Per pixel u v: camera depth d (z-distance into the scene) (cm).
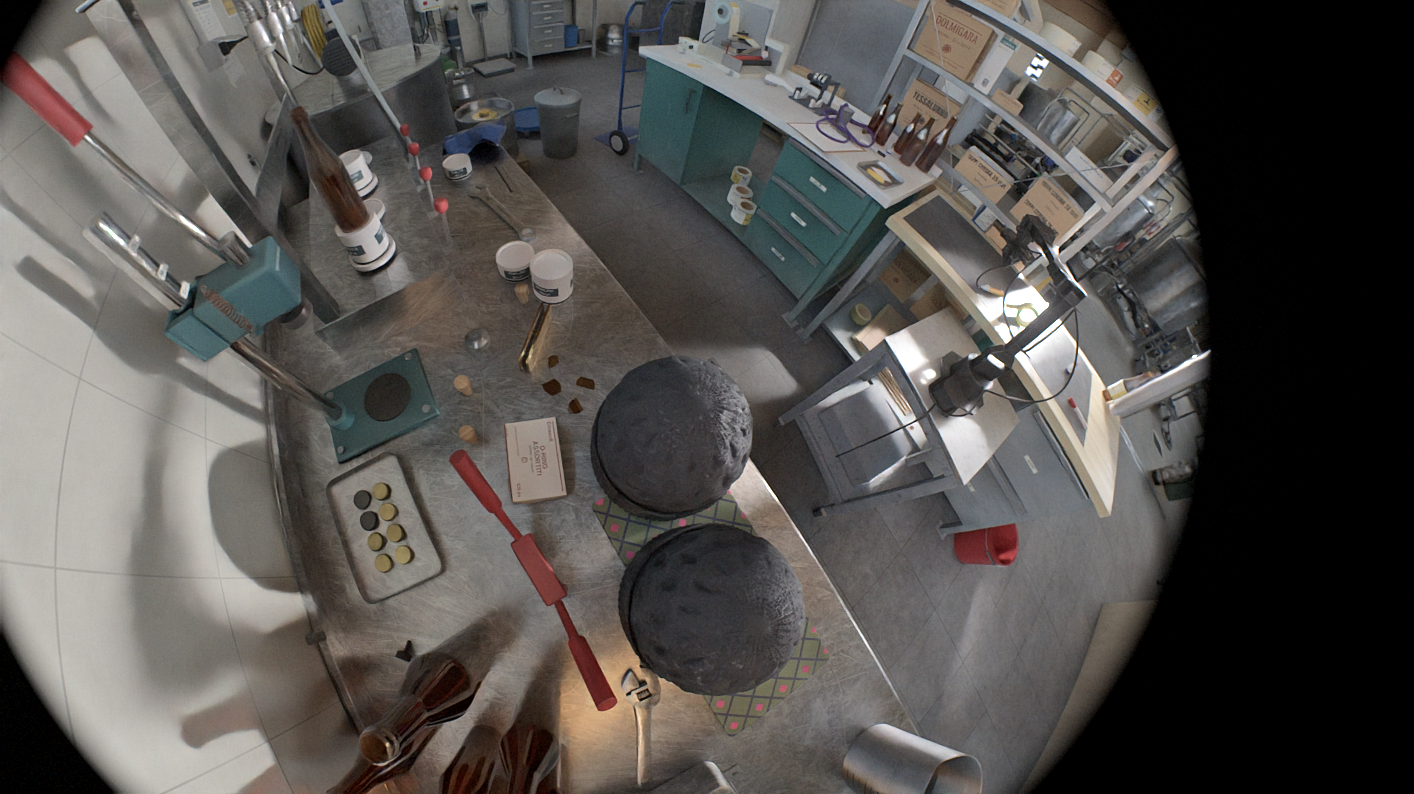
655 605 31.9
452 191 89.4
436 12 294.7
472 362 63.8
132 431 23.2
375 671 37.7
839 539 120.8
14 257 10.9
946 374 74.7
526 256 71.1
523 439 52.4
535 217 83.0
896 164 110.4
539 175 237.8
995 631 83.1
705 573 30.6
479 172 93.6
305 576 40.2
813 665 36.8
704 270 192.9
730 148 194.8
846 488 112.0
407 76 88.4
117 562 15.3
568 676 39.0
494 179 91.5
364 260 58.4
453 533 49.3
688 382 38.5
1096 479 44.9
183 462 29.6
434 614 43.0
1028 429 69.0
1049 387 62.5
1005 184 84.3
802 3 206.4
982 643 82.1
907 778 17.0
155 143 34.6
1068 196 65.9
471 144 96.8
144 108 31.1
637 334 66.6
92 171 21.2
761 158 259.4
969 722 63.0
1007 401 70.0
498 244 78.5
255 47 25.6
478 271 74.6
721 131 178.9
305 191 120.8
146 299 30.5
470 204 86.2
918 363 77.7
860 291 168.5
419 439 56.7
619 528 49.7
